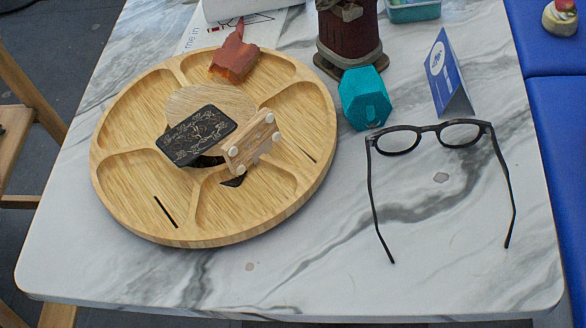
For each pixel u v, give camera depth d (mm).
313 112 729
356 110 693
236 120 671
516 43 1216
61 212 679
